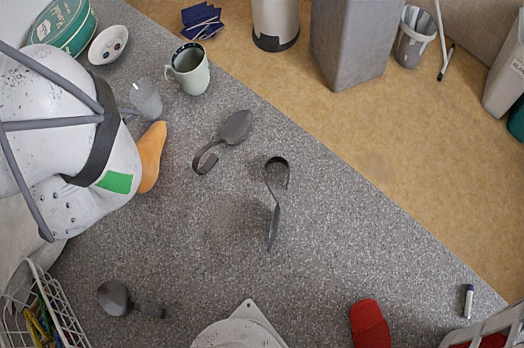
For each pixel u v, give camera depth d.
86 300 0.393
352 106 1.553
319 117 1.543
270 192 0.421
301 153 0.457
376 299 0.363
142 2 2.129
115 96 0.544
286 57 1.728
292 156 0.456
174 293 0.391
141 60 0.575
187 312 0.379
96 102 0.178
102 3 0.691
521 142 1.355
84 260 0.418
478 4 1.401
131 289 0.396
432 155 1.399
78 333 0.354
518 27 1.080
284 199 0.431
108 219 0.443
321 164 0.447
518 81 1.173
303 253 0.398
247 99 0.506
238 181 0.448
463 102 1.508
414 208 1.304
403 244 0.387
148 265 0.409
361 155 1.437
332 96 1.589
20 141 0.140
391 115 1.512
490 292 0.341
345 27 1.212
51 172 0.170
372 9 1.168
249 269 0.396
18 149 0.142
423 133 1.453
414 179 1.360
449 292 0.352
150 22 0.623
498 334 0.261
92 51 0.582
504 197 1.261
